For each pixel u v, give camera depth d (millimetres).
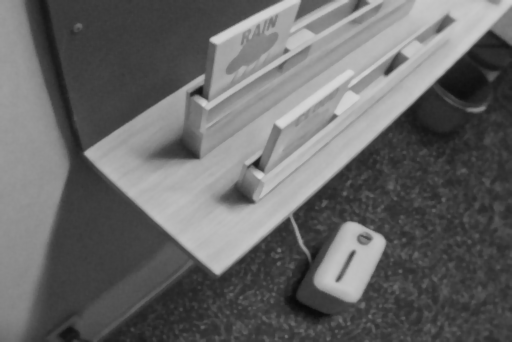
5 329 642
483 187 1605
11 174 399
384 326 1308
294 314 1296
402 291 1369
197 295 1287
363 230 1209
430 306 1355
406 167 1595
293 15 388
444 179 1595
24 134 374
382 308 1335
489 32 2100
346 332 1286
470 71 1610
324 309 1246
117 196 620
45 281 637
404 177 1573
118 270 865
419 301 1359
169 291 1281
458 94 1708
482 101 1568
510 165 1679
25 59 309
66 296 751
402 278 1391
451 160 1641
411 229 1479
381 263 1407
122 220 696
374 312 1326
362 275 1146
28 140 385
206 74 371
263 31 371
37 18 287
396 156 1611
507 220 1550
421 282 1391
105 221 650
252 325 1265
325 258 1170
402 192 1543
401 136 1659
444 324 1330
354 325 1300
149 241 876
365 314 1320
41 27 297
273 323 1275
